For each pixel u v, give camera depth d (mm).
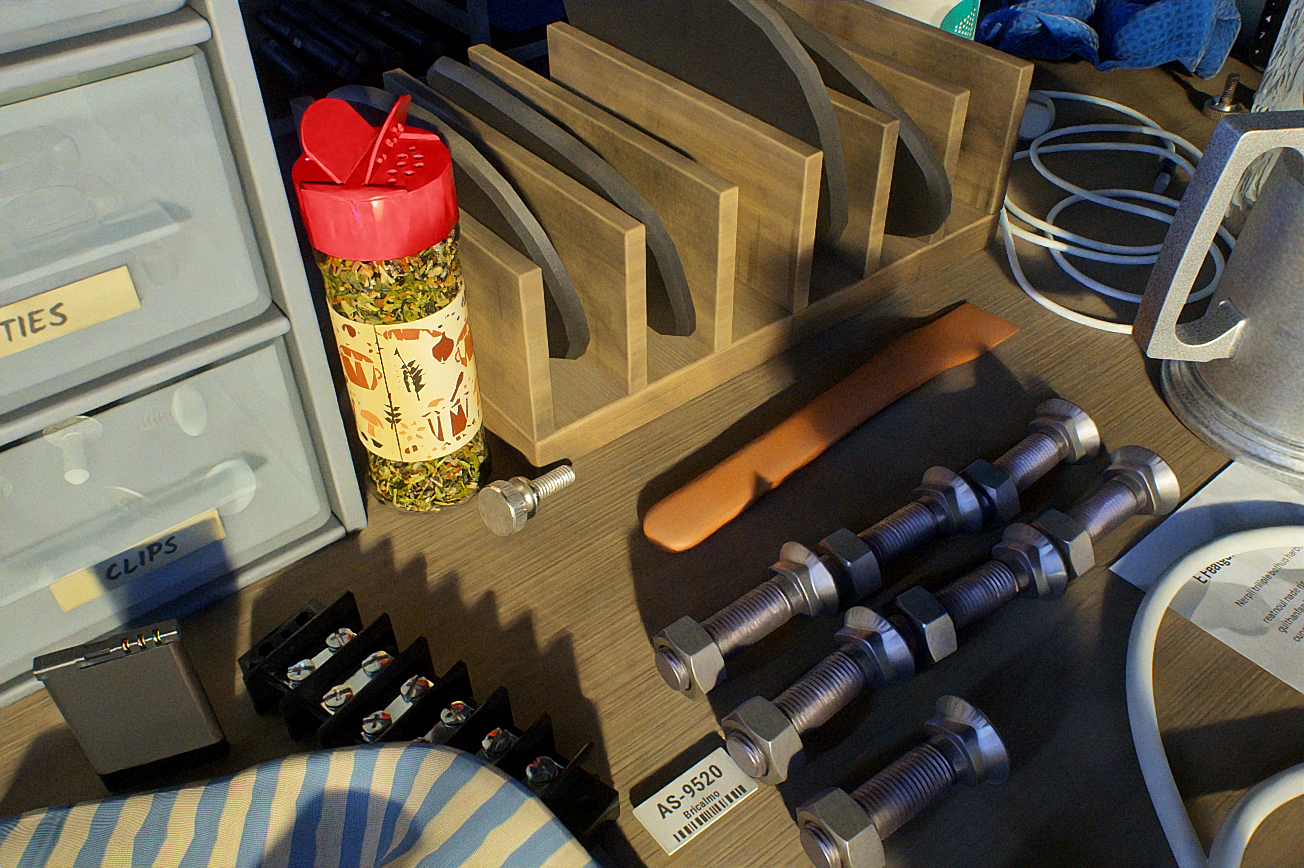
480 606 362
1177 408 428
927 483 376
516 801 280
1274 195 383
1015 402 438
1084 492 400
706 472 399
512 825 276
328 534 380
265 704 329
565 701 334
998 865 293
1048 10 651
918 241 496
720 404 439
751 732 300
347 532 386
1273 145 353
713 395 444
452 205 332
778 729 299
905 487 402
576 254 402
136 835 288
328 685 324
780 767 299
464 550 381
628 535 386
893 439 422
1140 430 425
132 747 304
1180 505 394
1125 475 378
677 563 375
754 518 391
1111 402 438
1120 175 578
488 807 277
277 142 2599
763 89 417
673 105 459
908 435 424
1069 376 451
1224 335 401
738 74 424
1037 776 313
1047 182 573
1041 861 294
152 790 300
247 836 288
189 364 313
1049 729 325
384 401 360
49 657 279
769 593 340
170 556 343
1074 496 398
